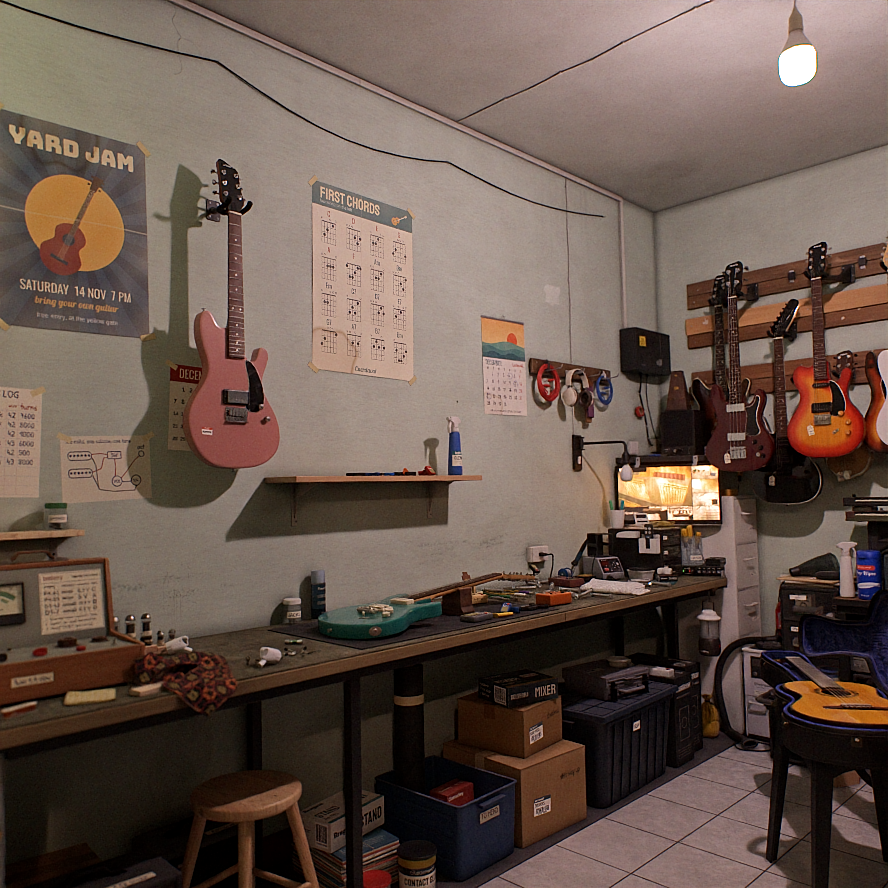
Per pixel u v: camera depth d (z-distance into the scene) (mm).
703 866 2563
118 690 1813
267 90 2763
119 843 2268
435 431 3263
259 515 2651
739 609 3933
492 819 2592
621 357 4290
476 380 3459
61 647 1878
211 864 2247
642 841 2751
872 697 2408
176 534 2439
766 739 3763
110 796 2257
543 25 2728
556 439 3851
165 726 2382
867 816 2918
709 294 4360
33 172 2196
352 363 2967
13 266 2147
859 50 2928
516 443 3632
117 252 2353
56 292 2223
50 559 2173
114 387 2327
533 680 2960
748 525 4057
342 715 2851
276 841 2632
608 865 2583
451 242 3392
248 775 2214
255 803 2013
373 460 3018
